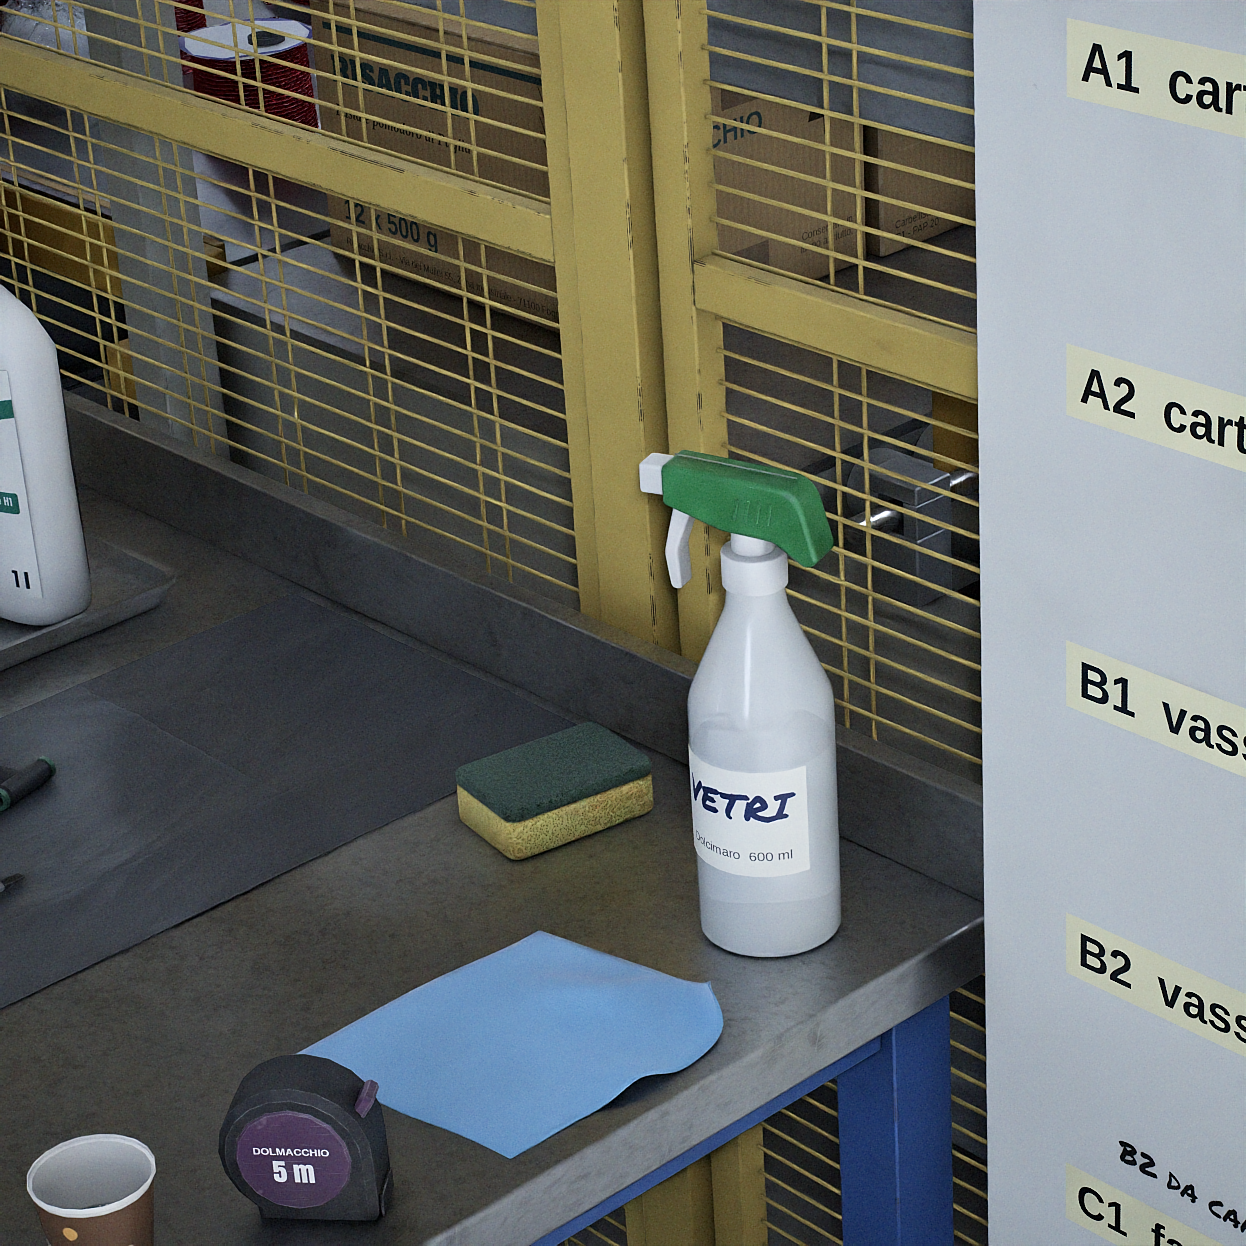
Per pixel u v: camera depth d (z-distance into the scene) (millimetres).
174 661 2003
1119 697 1506
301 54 3250
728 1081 1573
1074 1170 1649
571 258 1909
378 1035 1612
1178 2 1338
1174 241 1385
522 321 2776
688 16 1770
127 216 2764
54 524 2021
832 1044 1621
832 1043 1621
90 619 2028
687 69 1781
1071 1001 1607
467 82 1953
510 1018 1619
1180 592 1454
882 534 1811
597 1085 1558
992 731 1581
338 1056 1597
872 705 1873
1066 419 1470
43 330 1989
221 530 2142
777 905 1640
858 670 2380
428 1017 1624
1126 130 1383
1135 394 1432
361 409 2753
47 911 1738
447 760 1865
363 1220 1475
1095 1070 1611
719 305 1823
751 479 1565
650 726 1857
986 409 1506
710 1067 1571
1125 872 1545
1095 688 1515
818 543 1566
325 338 2765
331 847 1783
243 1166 1465
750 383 2623
